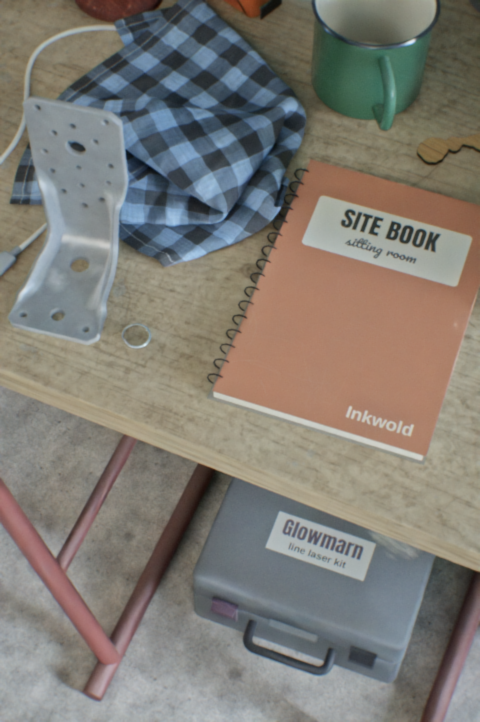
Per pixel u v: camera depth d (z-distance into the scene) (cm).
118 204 87.5
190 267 92.4
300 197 94.3
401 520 82.1
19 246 92.8
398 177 97.0
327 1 98.1
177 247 92.2
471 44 104.4
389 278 90.5
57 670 158.5
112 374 87.6
